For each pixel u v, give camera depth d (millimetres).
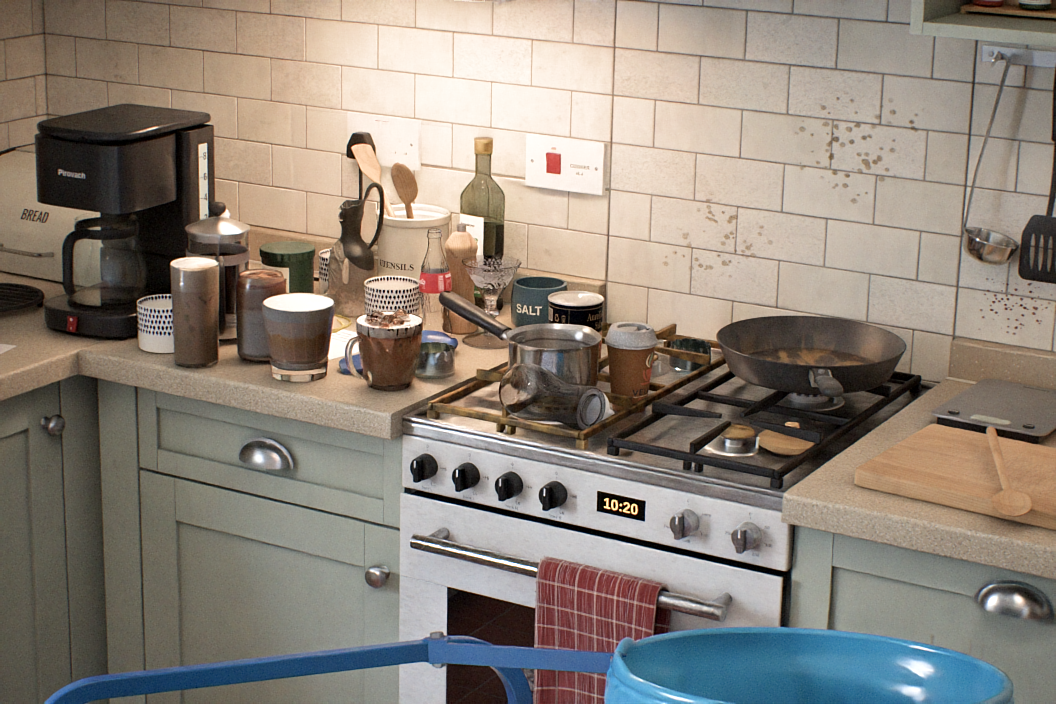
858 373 3002
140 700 3413
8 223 3704
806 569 2740
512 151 3527
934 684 2265
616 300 3491
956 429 2888
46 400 3266
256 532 3205
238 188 3842
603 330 3433
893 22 3143
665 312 3450
